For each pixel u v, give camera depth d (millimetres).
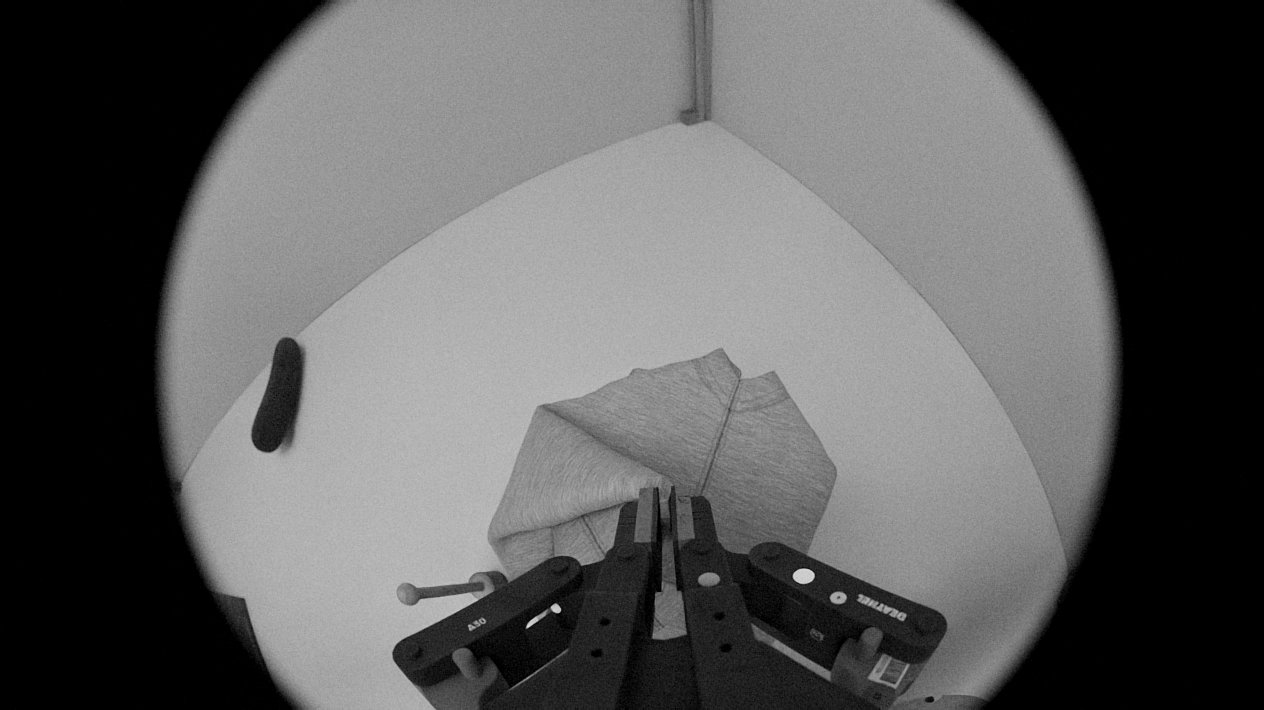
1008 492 210
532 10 238
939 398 259
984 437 237
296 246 284
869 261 324
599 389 278
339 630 208
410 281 367
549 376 300
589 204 384
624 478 155
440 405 298
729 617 65
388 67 211
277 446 269
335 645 200
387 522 256
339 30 141
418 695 187
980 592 179
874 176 280
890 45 167
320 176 250
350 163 265
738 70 339
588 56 314
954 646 163
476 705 52
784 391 262
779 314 306
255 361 331
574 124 385
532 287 341
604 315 320
